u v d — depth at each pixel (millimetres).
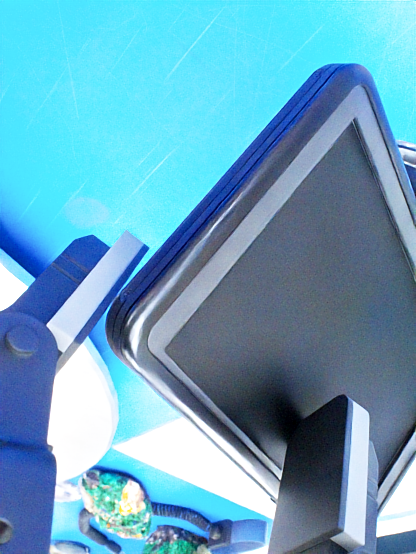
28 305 98
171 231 245
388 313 157
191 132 204
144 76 189
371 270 146
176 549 555
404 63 174
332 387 149
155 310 101
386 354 162
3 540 66
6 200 243
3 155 224
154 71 187
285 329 130
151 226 244
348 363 151
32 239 261
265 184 110
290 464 134
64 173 227
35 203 242
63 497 539
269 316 125
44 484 70
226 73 184
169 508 528
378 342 158
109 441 352
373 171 135
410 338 169
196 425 118
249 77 184
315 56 176
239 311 118
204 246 105
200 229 106
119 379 354
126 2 171
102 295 105
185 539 569
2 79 197
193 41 177
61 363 98
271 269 121
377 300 152
